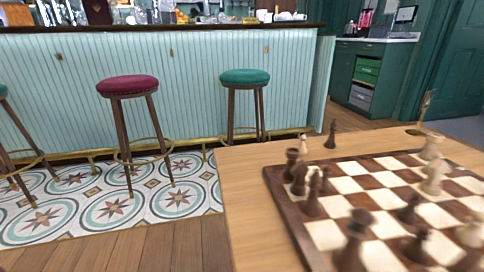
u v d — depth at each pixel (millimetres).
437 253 251
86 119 1665
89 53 1487
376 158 438
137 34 1500
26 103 1534
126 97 1164
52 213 1321
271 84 1864
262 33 1670
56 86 1530
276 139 2146
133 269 998
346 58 2823
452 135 2181
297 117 2056
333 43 1670
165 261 1030
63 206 1373
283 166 418
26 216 1303
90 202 1402
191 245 1105
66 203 1397
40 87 1511
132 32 1489
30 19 1426
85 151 1582
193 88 1740
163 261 1030
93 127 1700
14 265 1026
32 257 1061
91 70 1533
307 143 535
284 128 2078
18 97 1511
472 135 2173
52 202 1408
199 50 1627
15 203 1406
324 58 1774
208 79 1735
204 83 1738
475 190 347
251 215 329
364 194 343
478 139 2095
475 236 256
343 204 324
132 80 1196
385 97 2484
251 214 330
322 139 553
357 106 2725
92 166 1646
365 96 2600
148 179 1612
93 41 1464
